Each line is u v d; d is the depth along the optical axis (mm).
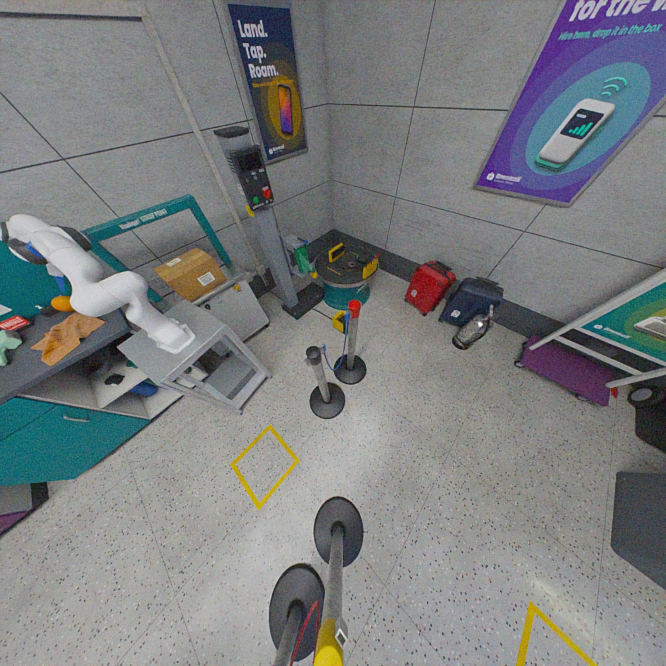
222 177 1524
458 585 1060
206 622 1030
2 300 1068
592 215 1204
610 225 1183
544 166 1197
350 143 1896
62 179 1024
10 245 700
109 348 1418
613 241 1214
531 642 948
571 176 1155
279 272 1781
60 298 1126
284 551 1167
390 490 1307
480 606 1017
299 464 1418
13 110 849
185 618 1041
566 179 1173
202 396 1177
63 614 1070
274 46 1328
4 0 729
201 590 1095
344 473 1374
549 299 1624
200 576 1126
